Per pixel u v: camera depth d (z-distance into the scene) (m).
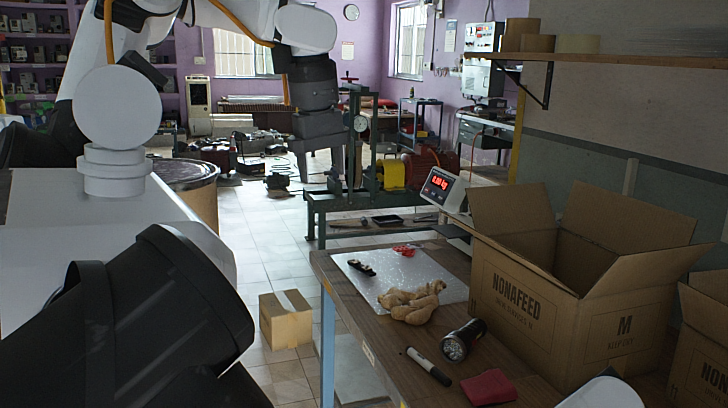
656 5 1.237
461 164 6.922
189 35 8.274
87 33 0.664
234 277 0.458
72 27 7.713
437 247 1.715
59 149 0.610
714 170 1.130
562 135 1.584
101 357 0.250
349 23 9.045
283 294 2.707
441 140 7.432
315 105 0.886
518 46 1.503
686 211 1.203
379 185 3.829
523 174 1.778
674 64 0.918
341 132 0.941
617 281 0.912
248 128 8.133
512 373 1.050
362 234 3.818
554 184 1.633
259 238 4.045
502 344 1.153
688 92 1.176
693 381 0.914
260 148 7.385
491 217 1.255
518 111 1.779
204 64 8.467
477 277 1.226
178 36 8.227
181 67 8.368
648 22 1.263
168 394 0.271
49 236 0.359
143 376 0.261
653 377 1.047
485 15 6.078
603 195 1.196
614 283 0.915
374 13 9.139
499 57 1.423
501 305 1.145
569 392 0.984
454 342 1.088
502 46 1.534
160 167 2.271
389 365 1.062
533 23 1.486
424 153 3.929
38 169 0.525
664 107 1.239
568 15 1.524
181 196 2.027
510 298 1.112
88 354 0.246
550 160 1.643
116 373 0.254
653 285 0.982
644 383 1.027
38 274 0.346
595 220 1.208
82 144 0.626
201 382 0.282
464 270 1.540
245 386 0.311
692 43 1.156
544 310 1.012
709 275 0.936
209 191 2.163
